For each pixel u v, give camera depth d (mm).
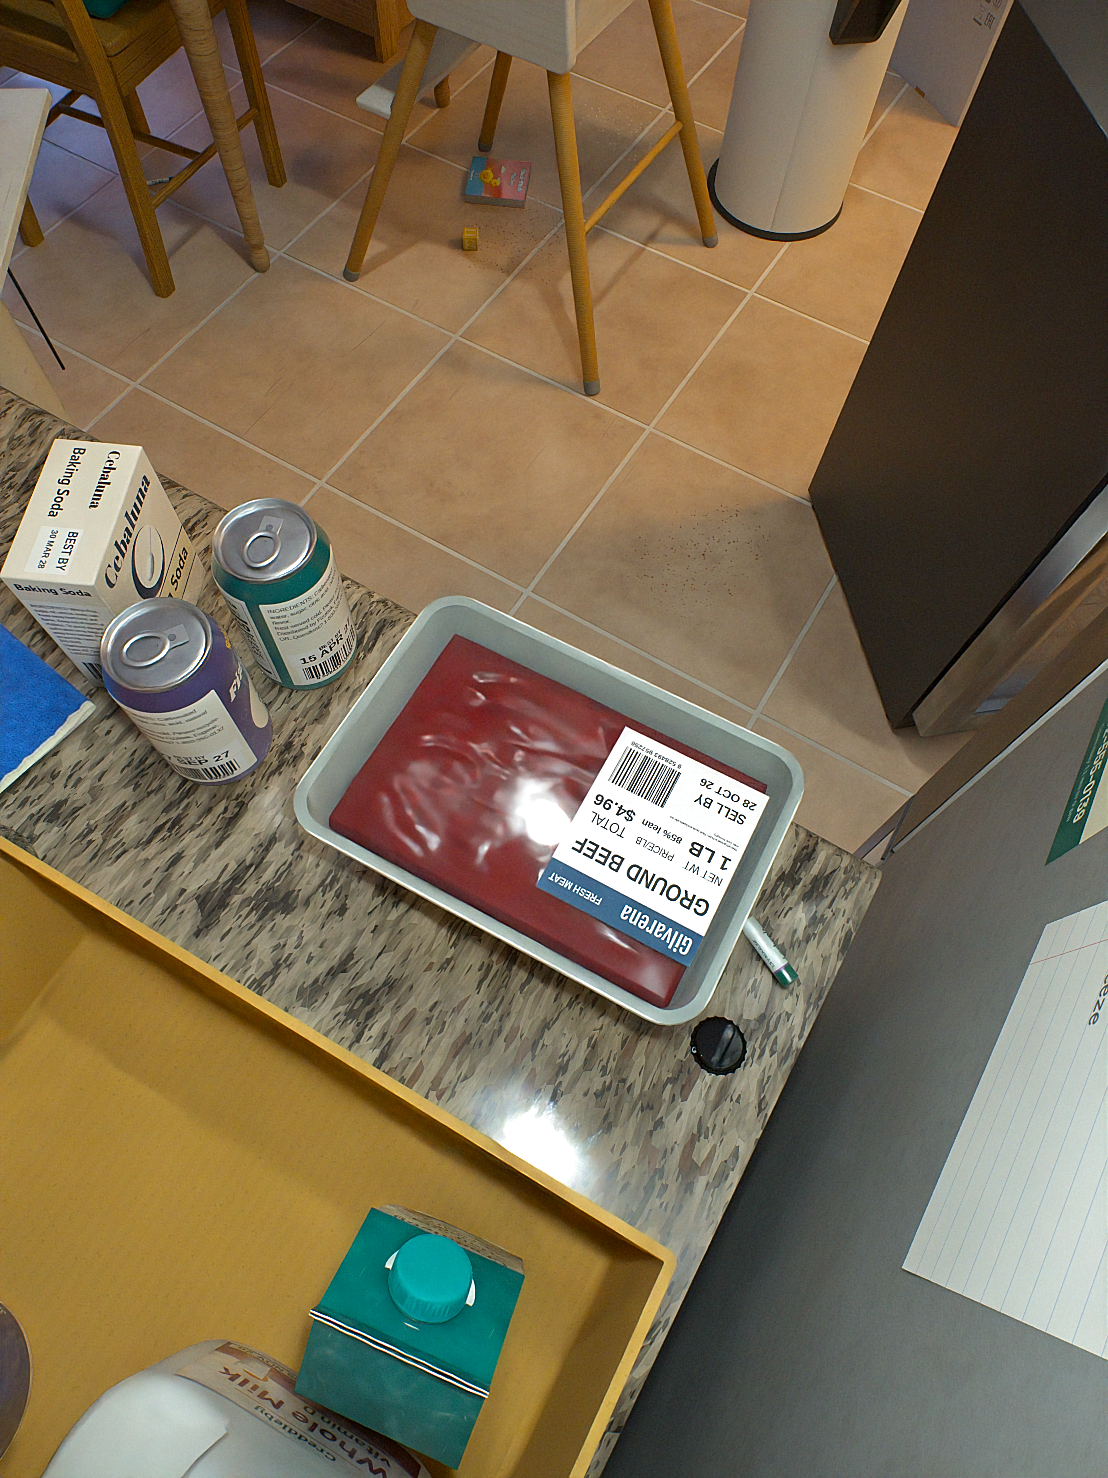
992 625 1279
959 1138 335
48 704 571
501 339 1996
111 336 1967
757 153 2010
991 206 1159
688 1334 546
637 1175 483
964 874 515
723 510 1819
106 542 495
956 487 1319
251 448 1850
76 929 507
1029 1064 315
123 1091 489
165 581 570
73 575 486
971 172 1189
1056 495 1113
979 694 1398
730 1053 504
